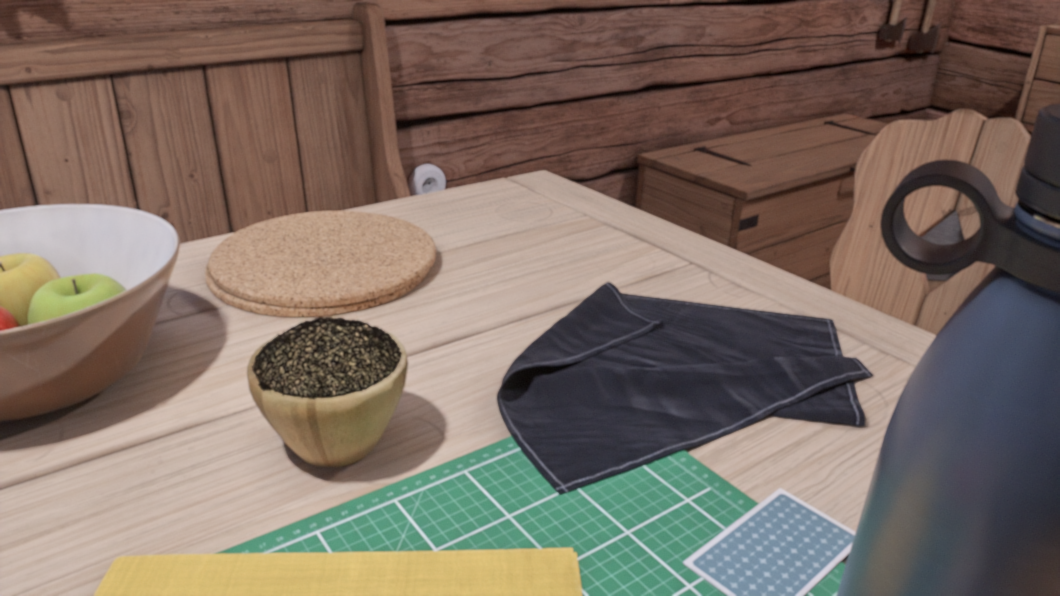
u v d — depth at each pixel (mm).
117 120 1232
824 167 1990
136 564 419
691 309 723
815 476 513
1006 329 229
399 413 564
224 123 1333
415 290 744
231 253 760
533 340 665
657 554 442
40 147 1176
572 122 1882
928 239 2603
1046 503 226
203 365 613
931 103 2908
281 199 1431
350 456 501
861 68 2547
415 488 486
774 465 522
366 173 1520
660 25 1936
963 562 244
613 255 833
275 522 460
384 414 488
